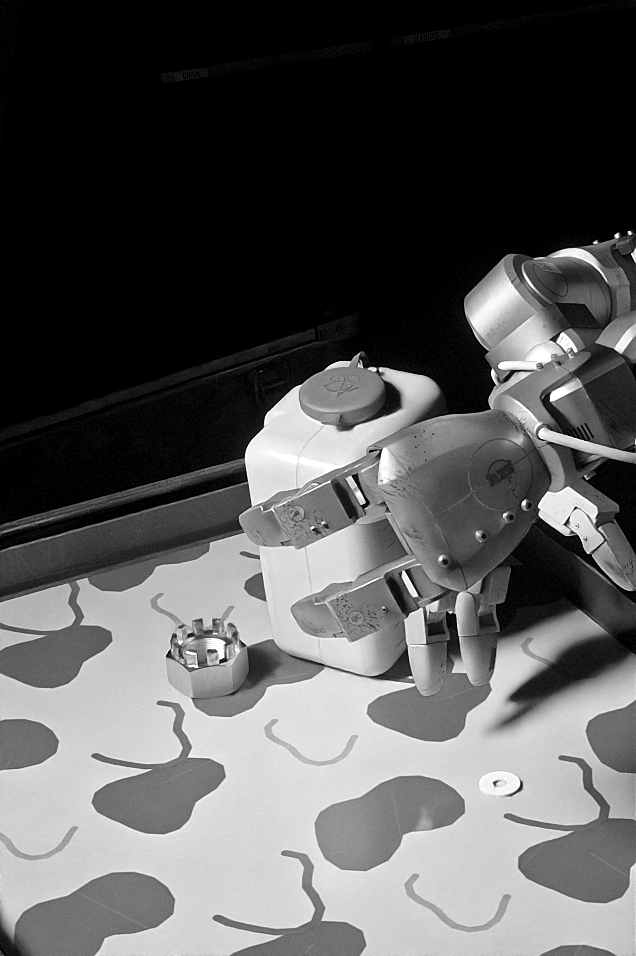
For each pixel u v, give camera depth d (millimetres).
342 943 1240
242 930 1255
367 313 4108
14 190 4312
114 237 4279
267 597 1477
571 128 4018
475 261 4295
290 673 1487
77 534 1613
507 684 1460
